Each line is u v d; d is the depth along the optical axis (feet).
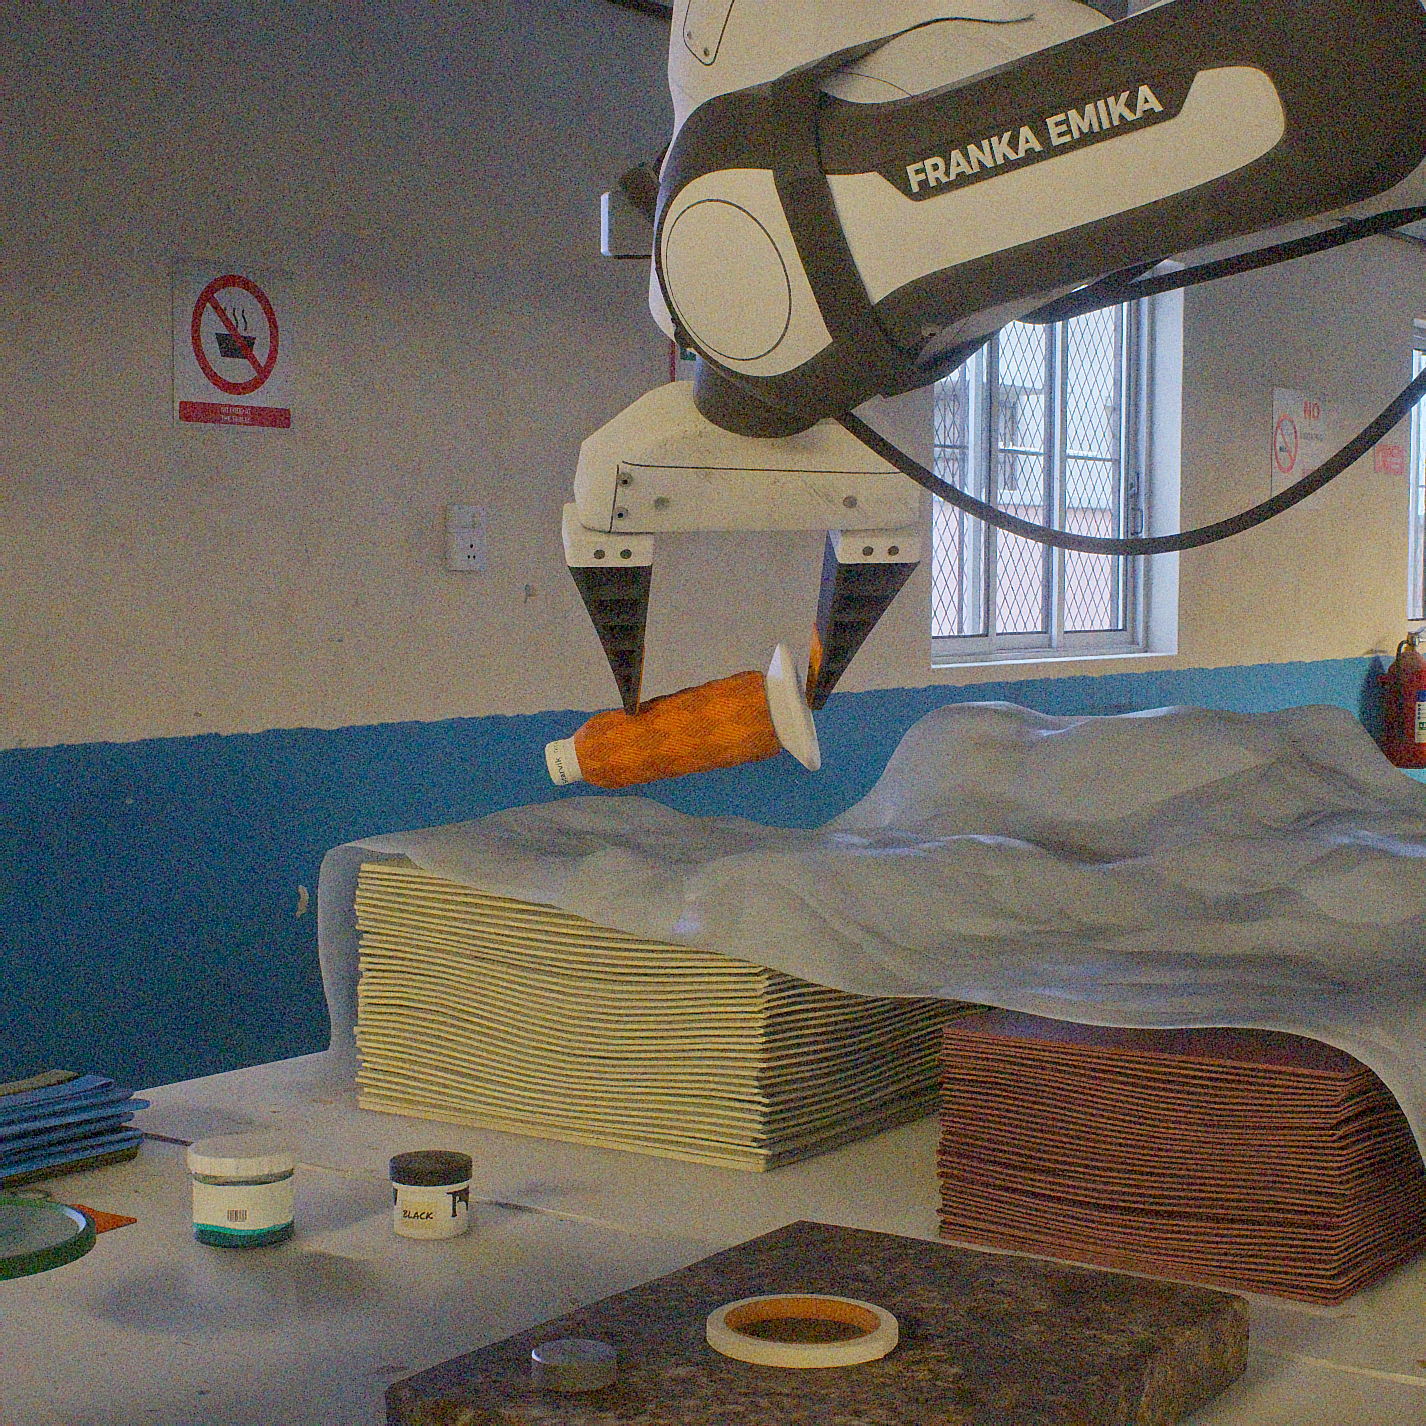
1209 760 8.410
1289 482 28.141
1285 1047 5.348
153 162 14.596
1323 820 7.965
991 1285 4.701
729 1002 6.209
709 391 3.045
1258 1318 5.008
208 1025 15.206
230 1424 4.355
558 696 17.802
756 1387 4.108
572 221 17.725
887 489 3.158
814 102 2.352
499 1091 6.628
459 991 6.678
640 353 18.420
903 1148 6.460
